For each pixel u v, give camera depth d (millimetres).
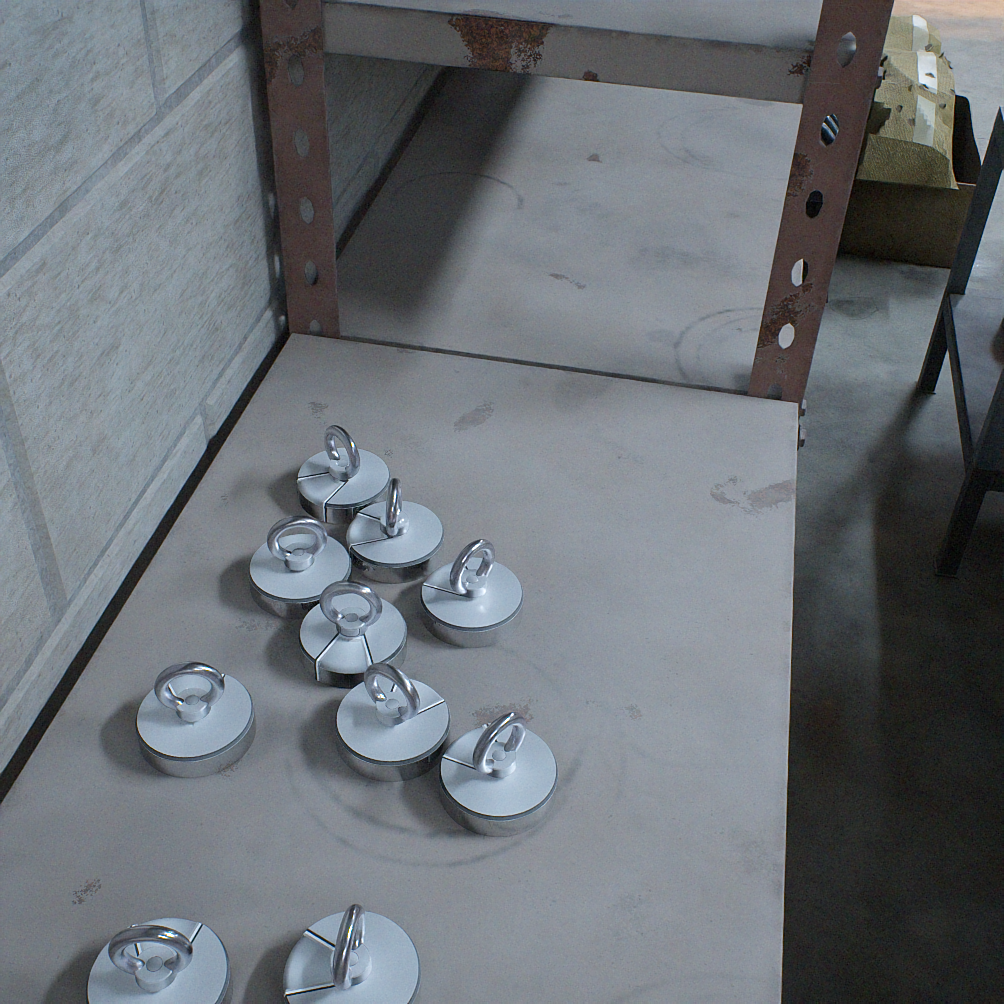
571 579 752
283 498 800
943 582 2643
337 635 688
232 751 632
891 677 2430
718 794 634
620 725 666
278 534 709
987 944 1995
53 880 583
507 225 1094
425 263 1038
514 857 601
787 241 828
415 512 770
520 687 684
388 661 677
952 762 2274
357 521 763
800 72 761
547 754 630
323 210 881
